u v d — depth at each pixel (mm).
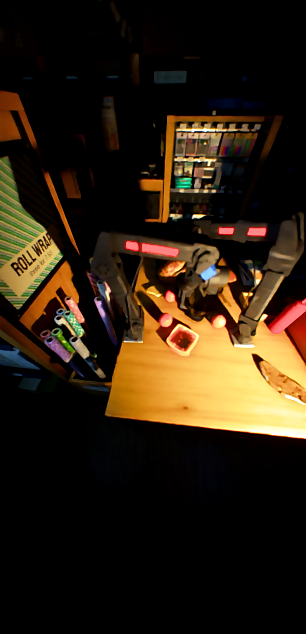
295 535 813
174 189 1853
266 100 4847
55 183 4879
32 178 596
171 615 682
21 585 726
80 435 1071
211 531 821
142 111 5150
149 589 719
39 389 946
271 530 823
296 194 3474
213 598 706
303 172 3247
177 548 788
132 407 520
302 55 4175
